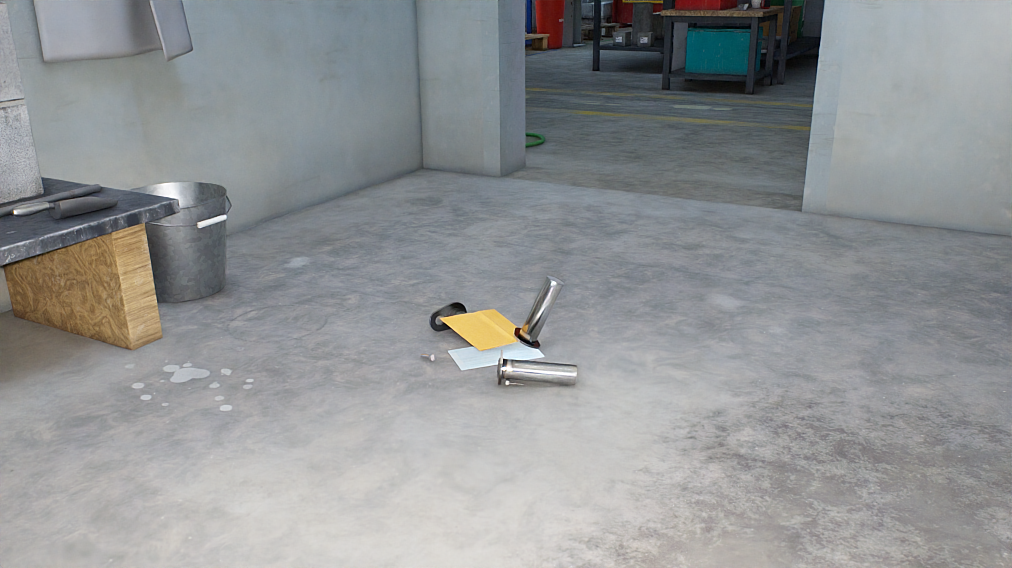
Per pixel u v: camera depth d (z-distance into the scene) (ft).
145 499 4.276
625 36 21.105
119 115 7.285
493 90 10.435
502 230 8.570
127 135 7.383
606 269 7.423
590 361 5.698
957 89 8.015
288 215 9.210
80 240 5.326
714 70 17.802
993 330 6.082
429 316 6.476
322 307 6.680
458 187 10.280
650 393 5.260
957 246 7.883
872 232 8.329
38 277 6.251
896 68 8.212
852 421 4.904
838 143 8.674
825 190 8.875
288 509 4.180
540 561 3.787
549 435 4.805
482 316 5.994
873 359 5.666
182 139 7.887
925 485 4.295
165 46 6.989
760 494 4.242
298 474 4.469
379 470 4.494
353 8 9.618
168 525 4.072
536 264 7.574
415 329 6.246
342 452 4.667
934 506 4.128
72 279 6.047
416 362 5.722
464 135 10.834
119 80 7.232
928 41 8.012
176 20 7.132
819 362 5.635
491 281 7.180
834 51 8.434
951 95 8.053
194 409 5.150
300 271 7.488
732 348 5.859
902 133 8.357
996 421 4.881
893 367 5.549
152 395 5.329
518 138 11.003
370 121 10.194
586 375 5.504
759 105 15.910
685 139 12.909
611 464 4.516
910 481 4.329
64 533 4.026
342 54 9.582
